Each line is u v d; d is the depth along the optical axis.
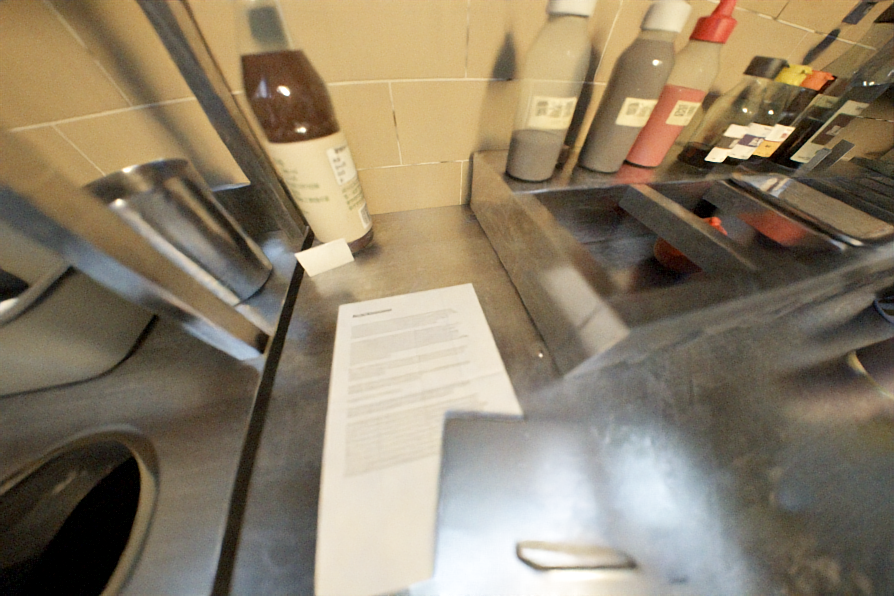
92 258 0.102
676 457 0.164
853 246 0.210
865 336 0.235
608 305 0.141
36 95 0.176
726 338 0.233
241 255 0.240
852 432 0.169
